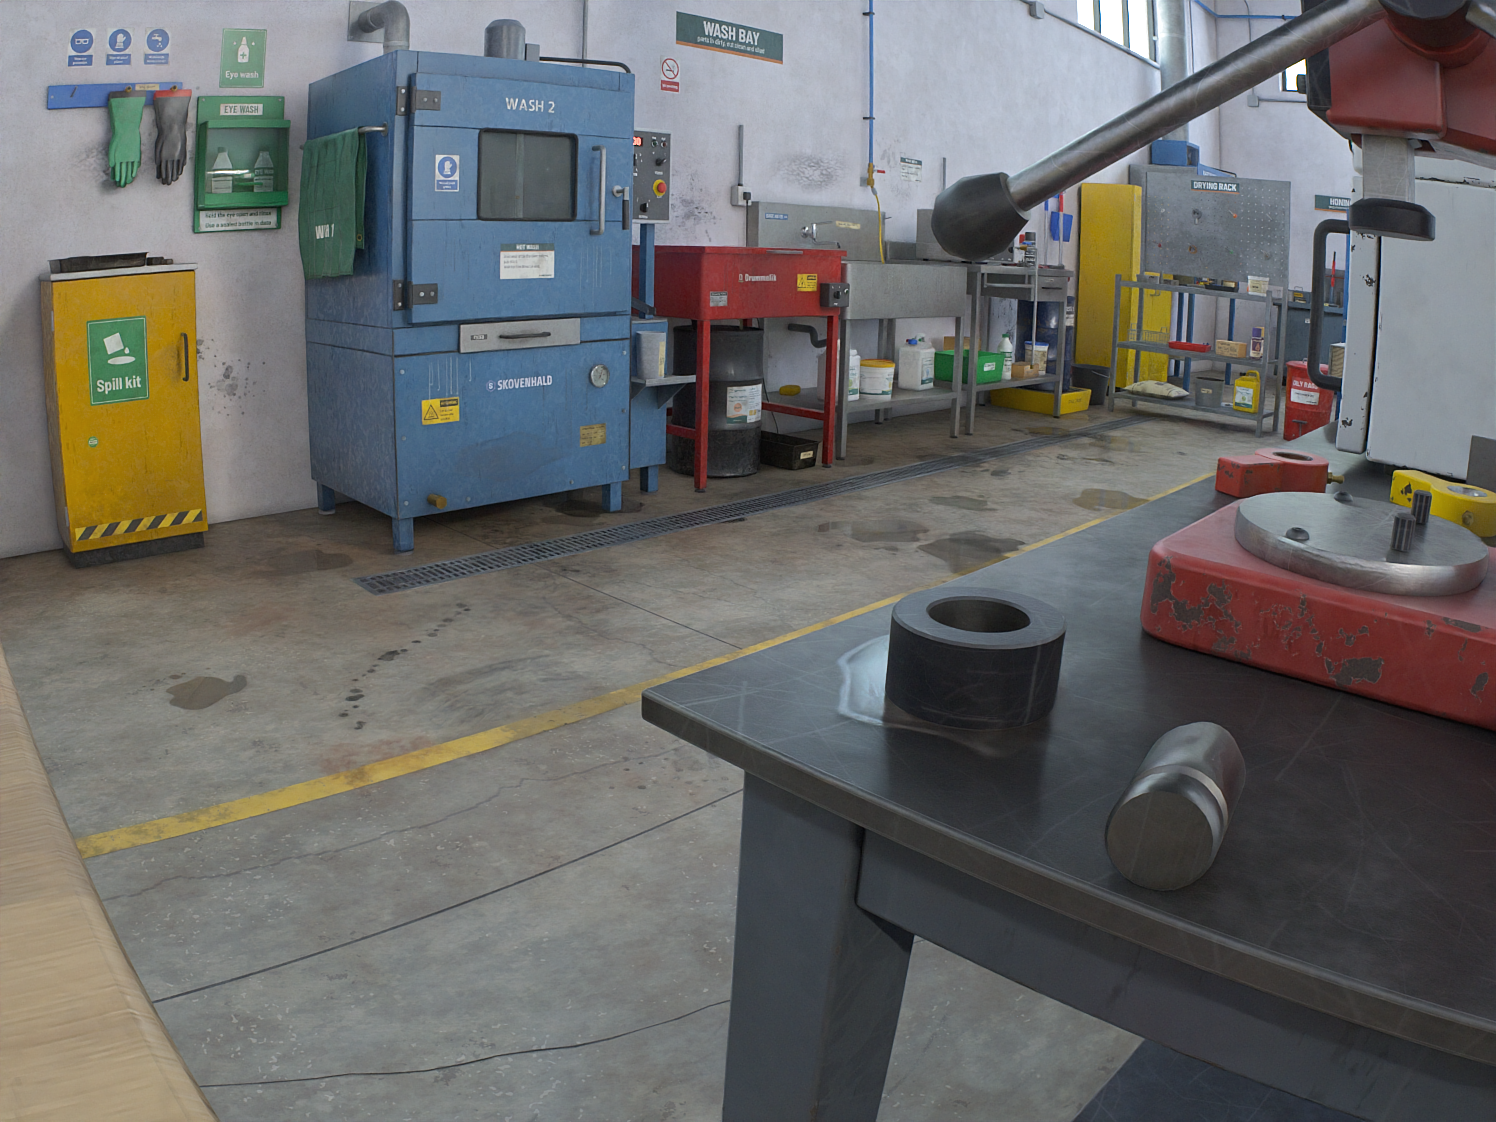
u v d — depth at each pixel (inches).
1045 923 10.47
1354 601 12.61
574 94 126.31
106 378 111.10
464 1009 47.53
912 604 13.78
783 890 13.44
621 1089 42.30
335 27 133.66
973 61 234.54
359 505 147.98
